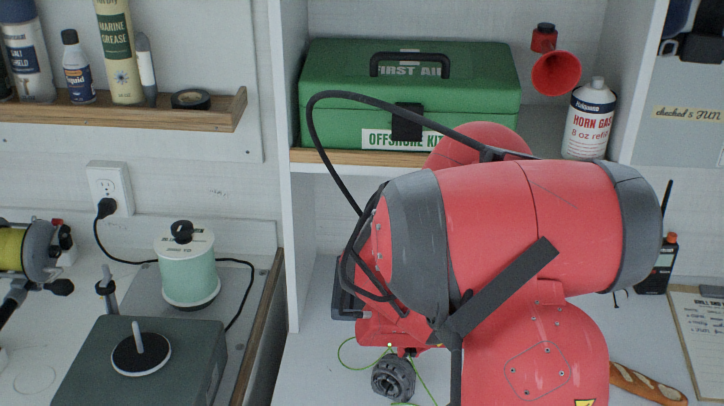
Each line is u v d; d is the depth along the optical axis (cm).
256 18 127.9
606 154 116.4
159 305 140.9
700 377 126.4
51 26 130.8
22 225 138.5
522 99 132.2
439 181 52.8
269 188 147.6
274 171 145.3
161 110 125.1
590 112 108.7
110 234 155.9
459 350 48.9
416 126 110.5
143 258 154.5
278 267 148.7
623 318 139.7
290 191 117.8
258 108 136.5
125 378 113.5
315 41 123.8
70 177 150.3
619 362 130.1
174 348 118.9
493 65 115.4
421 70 113.6
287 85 109.4
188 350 118.5
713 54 121.1
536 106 131.9
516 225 50.7
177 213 153.1
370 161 113.3
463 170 53.7
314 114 112.1
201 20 127.8
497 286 50.0
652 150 134.2
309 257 144.7
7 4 120.2
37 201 154.5
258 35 129.6
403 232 51.0
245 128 139.0
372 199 83.6
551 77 109.5
